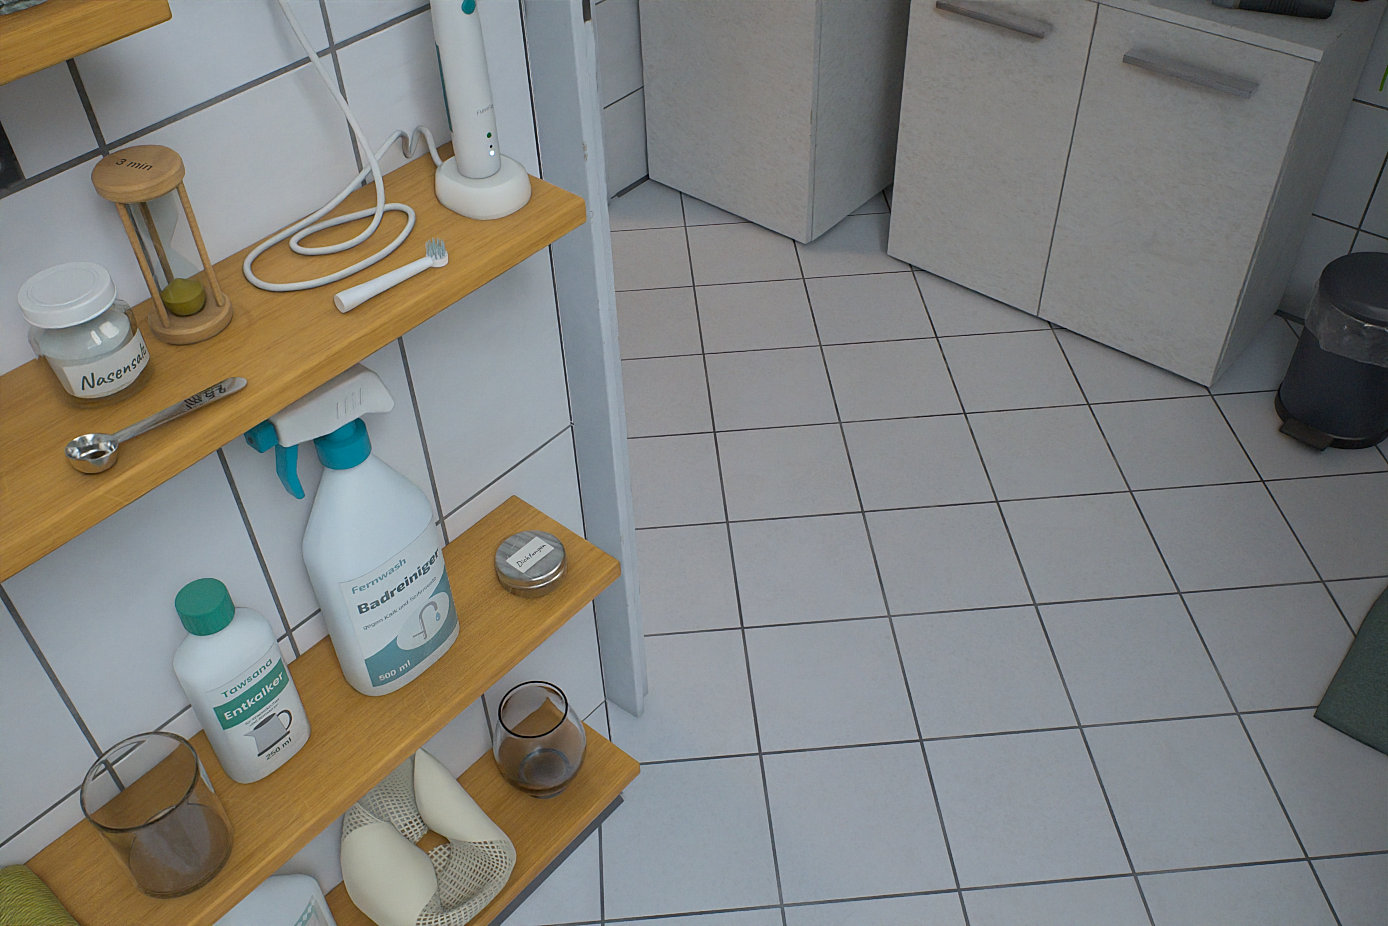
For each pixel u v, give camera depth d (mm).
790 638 1706
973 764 1553
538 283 1000
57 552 763
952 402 2054
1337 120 1906
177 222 729
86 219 685
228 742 850
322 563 842
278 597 928
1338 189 2019
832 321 2224
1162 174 1893
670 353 2170
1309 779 1524
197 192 730
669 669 1673
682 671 1670
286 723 878
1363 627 1676
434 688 942
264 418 674
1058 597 1745
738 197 2431
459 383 979
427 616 925
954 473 1932
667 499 1909
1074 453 1957
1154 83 1824
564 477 1145
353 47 770
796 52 2144
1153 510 1862
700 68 2313
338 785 883
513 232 773
